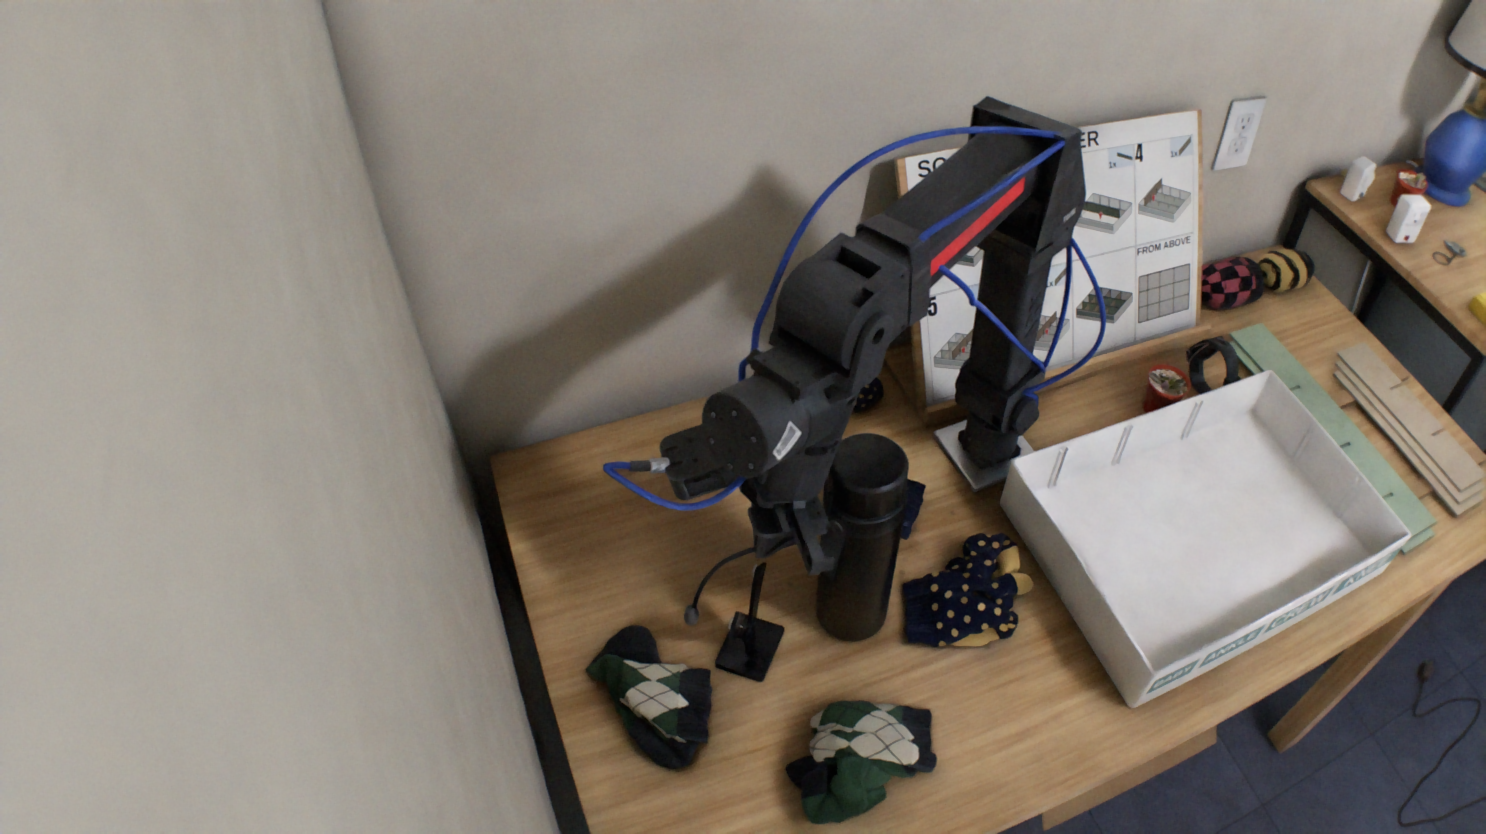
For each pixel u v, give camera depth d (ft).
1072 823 4.872
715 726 2.829
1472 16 3.612
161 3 0.850
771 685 2.926
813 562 2.287
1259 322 4.091
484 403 3.467
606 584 3.182
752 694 2.904
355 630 1.143
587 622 3.079
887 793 2.673
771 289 2.196
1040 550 3.174
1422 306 3.754
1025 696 2.880
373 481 1.582
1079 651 2.983
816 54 2.934
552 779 3.080
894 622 3.078
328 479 1.241
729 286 3.508
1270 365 3.822
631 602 3.134
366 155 2.608
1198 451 3.545
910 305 2.187
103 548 0.515
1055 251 2.701
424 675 1.508
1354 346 3.894
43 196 0.527
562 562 3.241
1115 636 2.817
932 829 2.590
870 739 2.664
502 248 3.028
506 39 2.528
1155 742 2.744
